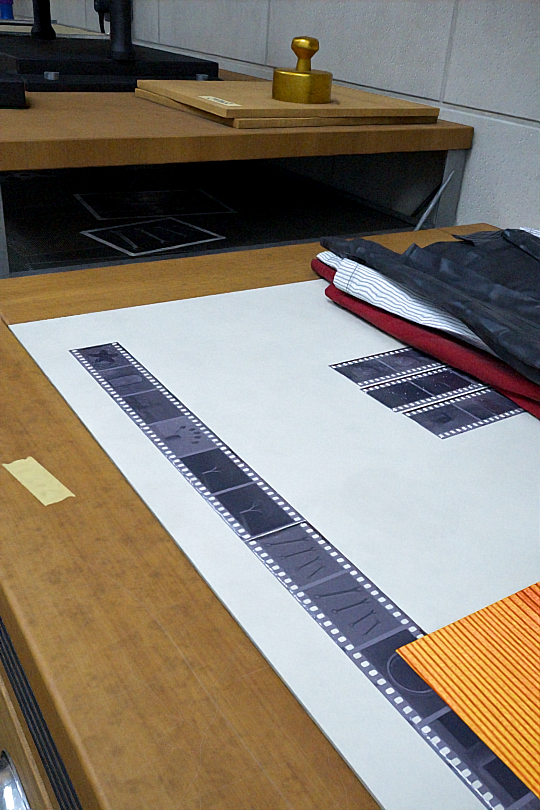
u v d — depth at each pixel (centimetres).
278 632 29.5
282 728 25.6
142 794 23.2
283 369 50.4
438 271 61.8
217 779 23.8
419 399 47.9
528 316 54.3
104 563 32.3
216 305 59.8
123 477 38.1
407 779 24.3
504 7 81.7
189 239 83.5
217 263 69.0
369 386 49.0
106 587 31.0
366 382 49.5
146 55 103.6
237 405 45.5
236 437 42.2
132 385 46.9
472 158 89.6
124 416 43.4
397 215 98.5
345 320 58.9
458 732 26.0
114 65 94.7
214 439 41.9
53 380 46.7
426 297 55.4
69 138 64.0
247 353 52.2
